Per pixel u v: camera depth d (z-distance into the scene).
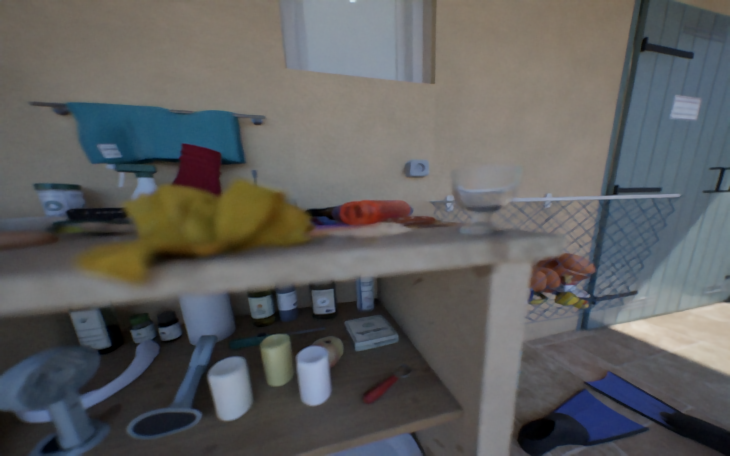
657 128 1.080
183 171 0.571
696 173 1.217
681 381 0.910
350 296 0.899
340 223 0.545
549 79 0.918
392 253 0.243
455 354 0.430
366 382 0.489
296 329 0.705
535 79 0.903
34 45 0.555
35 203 0.614
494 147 0.920
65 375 0.352
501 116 0.899
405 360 0.554
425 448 0.611
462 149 0.887
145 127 0.581
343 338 0.652
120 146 0.588
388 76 0.916
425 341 0.547
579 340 1.188
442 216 0.845
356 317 0.770
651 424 0.742
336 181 0.795
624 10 0.937
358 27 0.855
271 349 0.466
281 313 0.745
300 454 0.352
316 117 0.739
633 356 1.059
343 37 0.850
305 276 0.225
